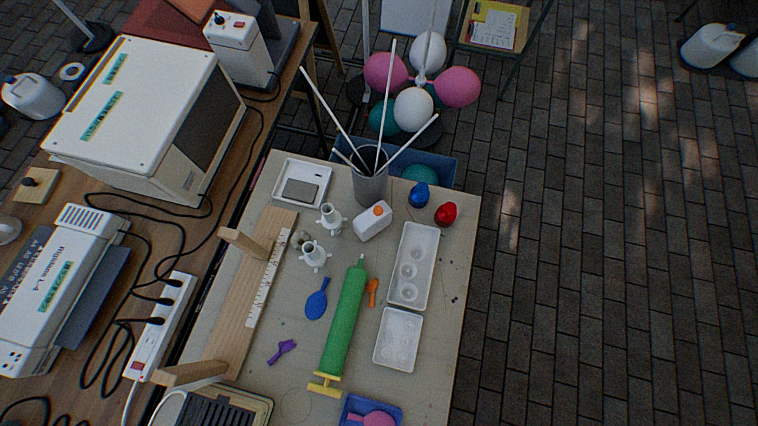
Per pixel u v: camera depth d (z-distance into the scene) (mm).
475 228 791
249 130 893
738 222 1541
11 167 1643
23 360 619
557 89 1828
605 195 1591
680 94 1816
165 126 640
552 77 1863
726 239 1511
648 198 1585
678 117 1759
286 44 961
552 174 1632
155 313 689
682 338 1354
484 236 1514
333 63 1898
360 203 799
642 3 2079
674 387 1289
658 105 1788
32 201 802
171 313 689
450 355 688
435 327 708
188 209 808
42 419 645
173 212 805
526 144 1696
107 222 722
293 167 848
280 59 940
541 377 1301
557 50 1933
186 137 683
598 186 1608
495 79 1853
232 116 826
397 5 1847
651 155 1673
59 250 696
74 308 690
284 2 1208
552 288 1427
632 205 1572
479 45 1544
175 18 902
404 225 762
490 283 1435
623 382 1295
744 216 1552
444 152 1678
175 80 682
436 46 1357
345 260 762
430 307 723
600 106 1788
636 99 1803
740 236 1516
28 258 728
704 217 1550
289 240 779
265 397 644
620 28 2002
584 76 1862
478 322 1376
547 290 1424
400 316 713
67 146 623
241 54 794
